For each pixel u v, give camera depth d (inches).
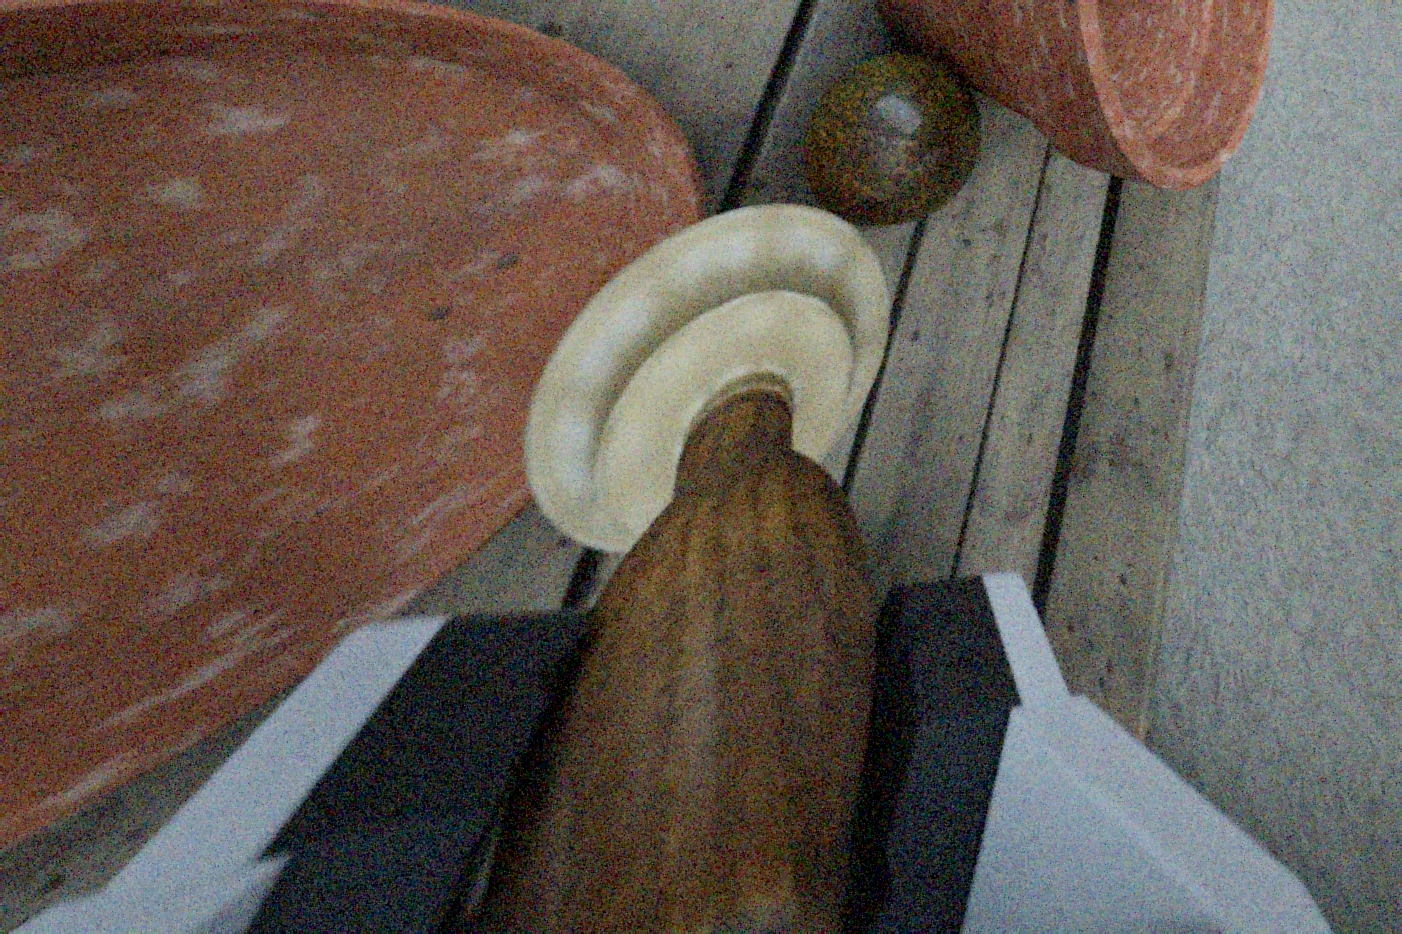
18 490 3.70
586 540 4.37
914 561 10.49
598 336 4.67
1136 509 13.62
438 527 5.01
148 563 4.07
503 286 5.63
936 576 10.96
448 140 5.30
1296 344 14.96
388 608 4.59
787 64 8.60
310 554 4.67
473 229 5.45
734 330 4.05
